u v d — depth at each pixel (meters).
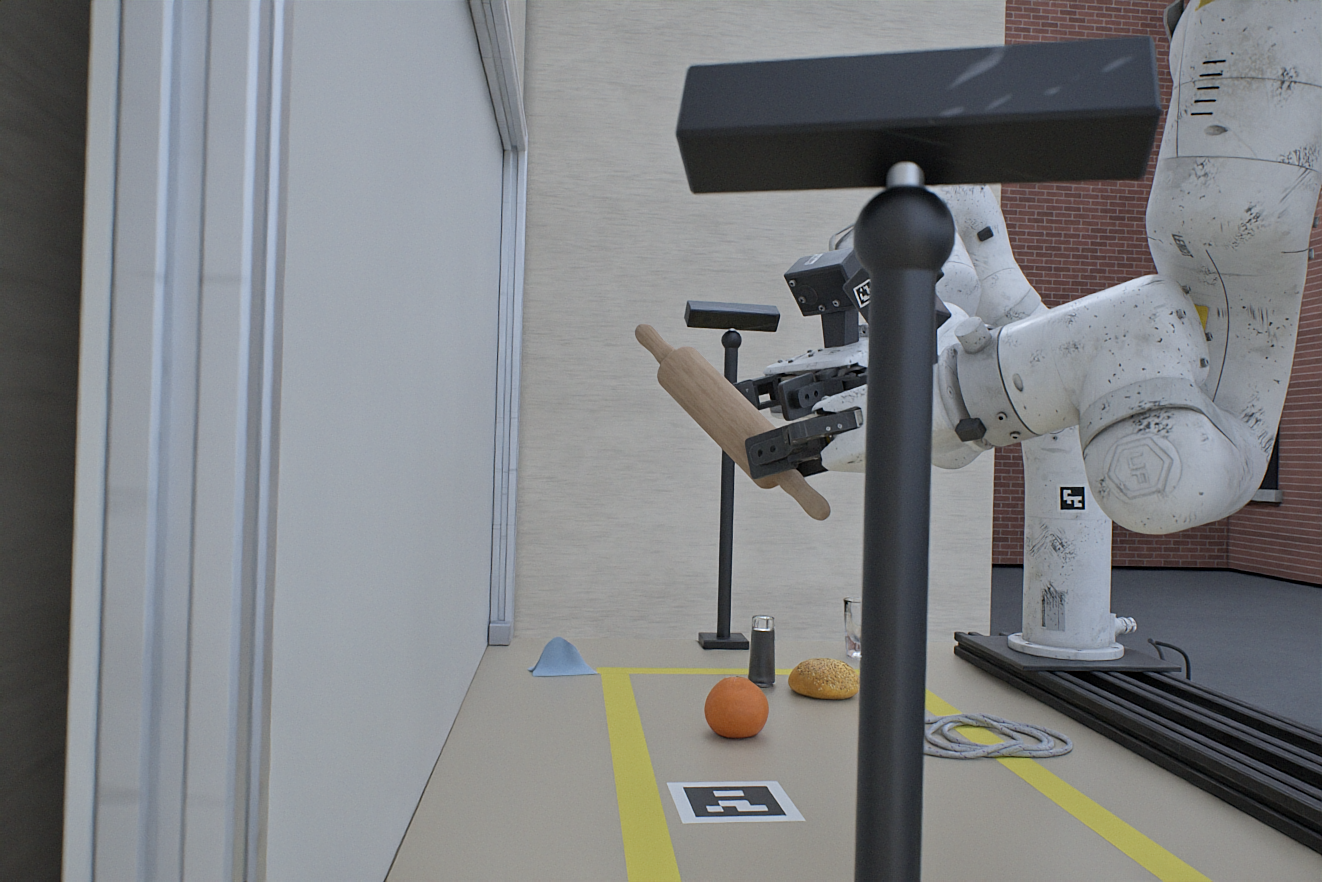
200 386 0.233
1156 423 0.579
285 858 0.392
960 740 0.932
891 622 0.279
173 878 0.238
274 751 0.373
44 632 0.306
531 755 0.867
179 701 0.238
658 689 1.117
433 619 0.801
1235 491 0.600
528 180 3.348
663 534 3.386
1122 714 0.944
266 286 0.252
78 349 0.322
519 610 3.337
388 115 0.557
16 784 0.293
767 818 0.732
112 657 0.230
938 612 3.479
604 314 3.371
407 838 0.677
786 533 3.428
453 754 0.863
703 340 3.403
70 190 0.314
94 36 0.231
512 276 1.377
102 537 0.231
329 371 0.440
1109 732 0.966
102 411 0.231
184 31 0.239
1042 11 11.539
